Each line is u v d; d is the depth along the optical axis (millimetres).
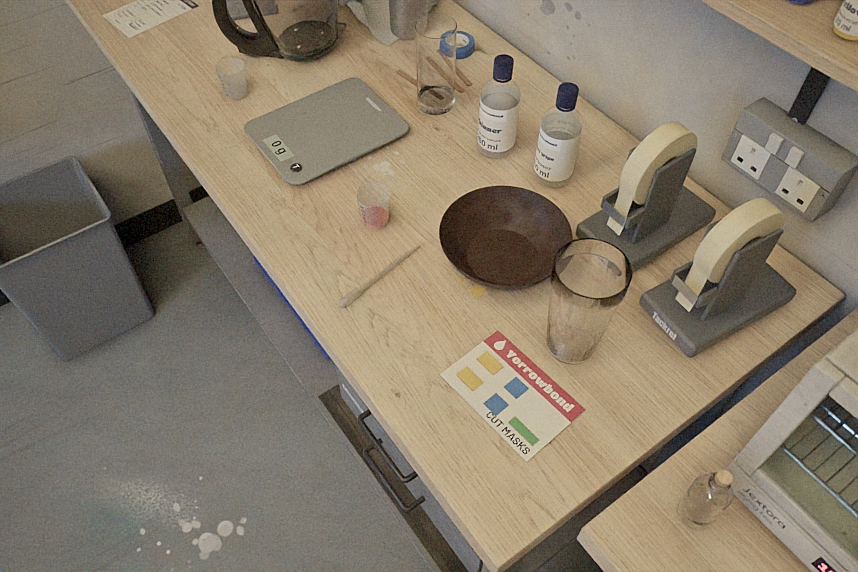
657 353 897
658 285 926
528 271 974
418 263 985
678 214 998
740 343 905
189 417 1834
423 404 855
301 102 1166
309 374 1715
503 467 807
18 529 1662
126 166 1991
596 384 870
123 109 1871
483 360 889
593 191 1067
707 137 1024
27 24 1594
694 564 742
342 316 932
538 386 867
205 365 1927
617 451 818
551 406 851
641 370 882
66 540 1647
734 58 924
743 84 932
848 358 590
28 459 1766
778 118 888
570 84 964
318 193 1066
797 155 860
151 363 1931
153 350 1956
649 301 911
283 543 1642
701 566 741
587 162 1105
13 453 1776
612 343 906
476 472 803
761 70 900
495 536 760
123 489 1720
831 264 952
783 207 973
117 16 1346
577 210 1044
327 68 1249
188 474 1742
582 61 1164
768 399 858
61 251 1673
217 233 1987
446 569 1442
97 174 1953
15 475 1742
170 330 1995
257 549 1634
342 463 1758
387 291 956
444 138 1139
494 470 805
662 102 1063
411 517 1506
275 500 1703
